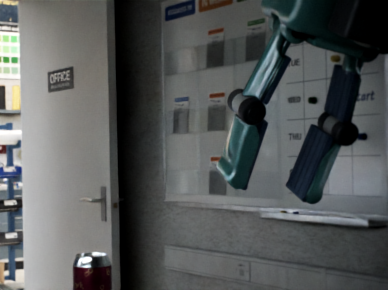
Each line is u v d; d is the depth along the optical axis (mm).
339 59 2627
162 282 3533
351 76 495
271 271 2883
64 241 3929
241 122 493
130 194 3740
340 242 2665
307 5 454
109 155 3524
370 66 2530
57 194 3988
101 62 3571
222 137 3142
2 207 7362
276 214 2785
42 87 4118
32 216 4257
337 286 2624
